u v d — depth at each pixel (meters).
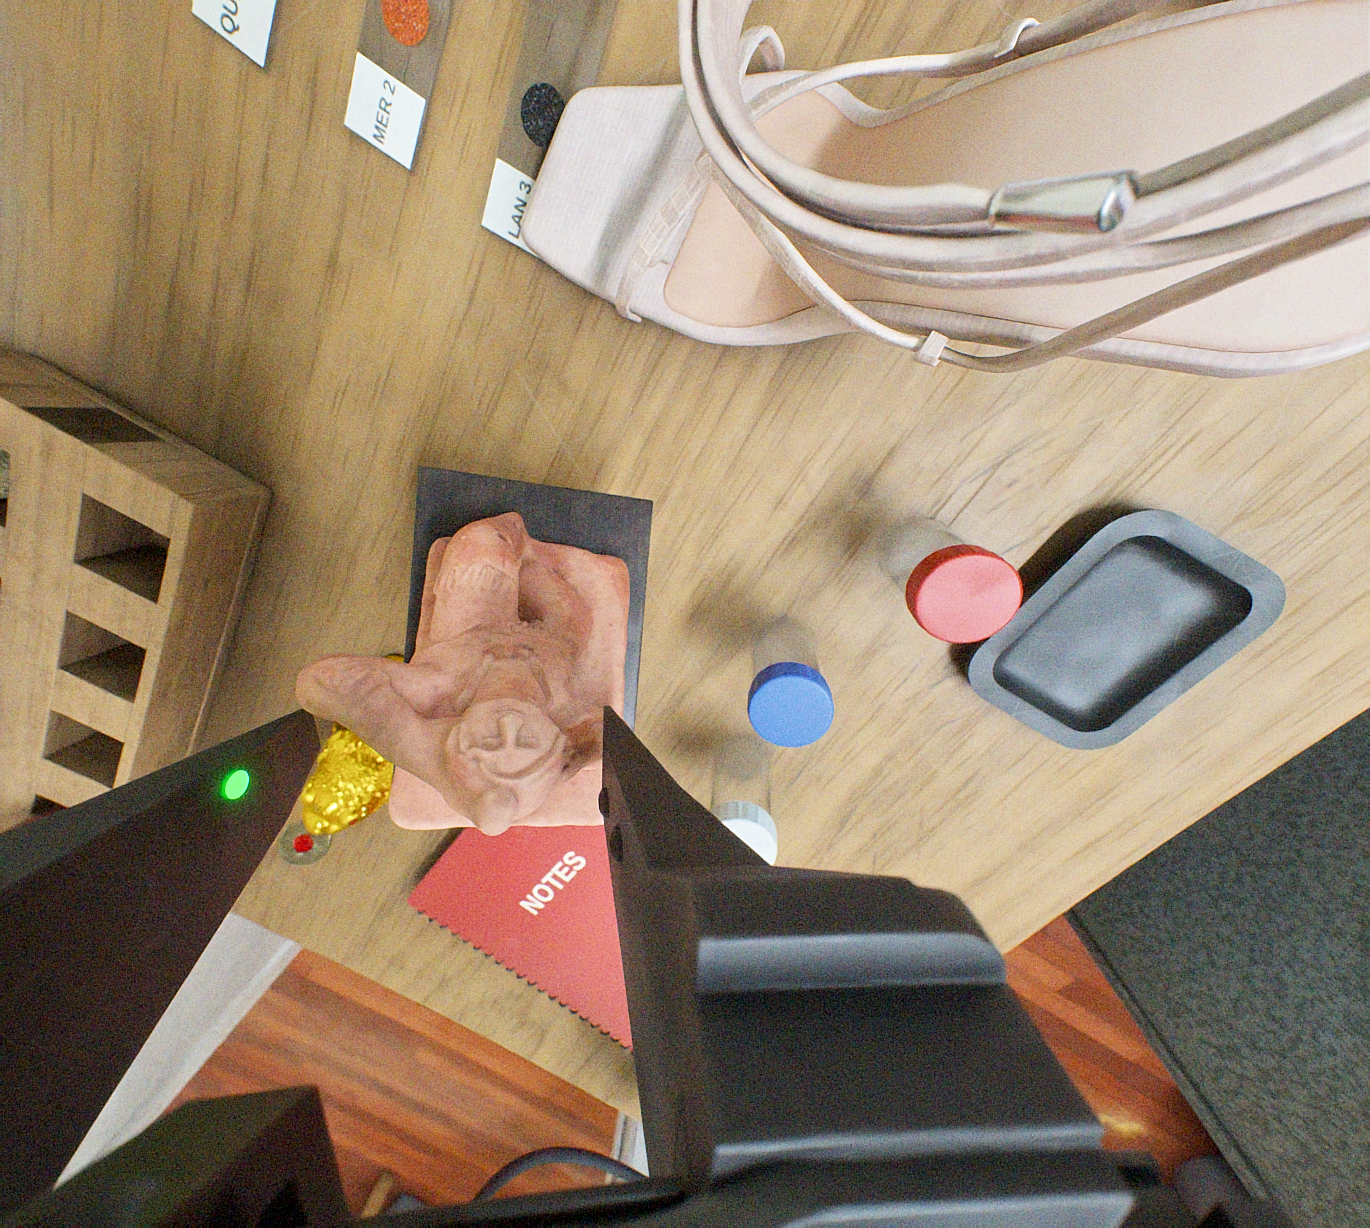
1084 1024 1.295
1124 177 0.055
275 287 0.236
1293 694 0.242
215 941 0.729
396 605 0.285
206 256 0.236
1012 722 0.263
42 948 0.073
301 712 0.117
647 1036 0.079
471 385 0.239
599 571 0.171
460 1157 1.854
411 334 0.235
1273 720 0.247
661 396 0.230
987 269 0.071
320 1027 1.702
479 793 0.100
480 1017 0.399
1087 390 0.211
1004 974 0.054
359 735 0.108
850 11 0.183
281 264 0.233
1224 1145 0.299
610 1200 0.054
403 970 0.391
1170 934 0.349
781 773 0.291
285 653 0.305
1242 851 0.347
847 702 0.271
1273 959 0.312
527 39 0.196
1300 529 0.220
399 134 0.209
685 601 0.262
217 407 0.259
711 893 0.052
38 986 0.073
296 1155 0.051
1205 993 0.323
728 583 0.256
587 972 0.351
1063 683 0.250
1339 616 0.229
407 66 0.204
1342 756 0.335
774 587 0.254
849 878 0.055
